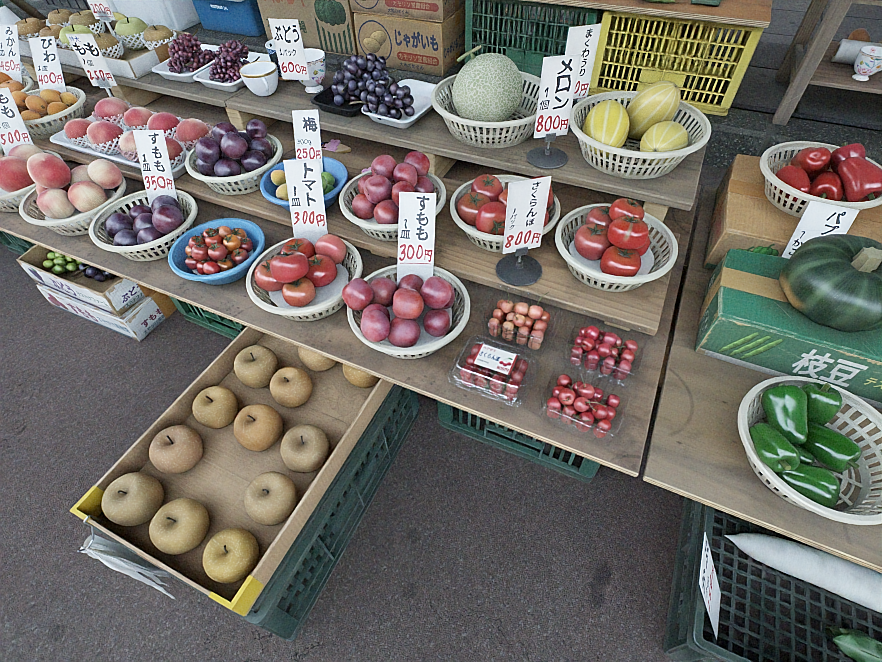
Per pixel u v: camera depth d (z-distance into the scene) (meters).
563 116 0.931
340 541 0.931
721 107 1.732
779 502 0.634
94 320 1.340
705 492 0.646
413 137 1.066
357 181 0.980
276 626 0.763
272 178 0.991
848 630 0.800
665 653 0.816
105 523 0.789
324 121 1.126
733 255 0.808
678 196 0.898
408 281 0.820
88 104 1.365
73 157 1.183
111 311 1.240
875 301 0.629
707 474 0.662
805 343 0.694
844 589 0.826
